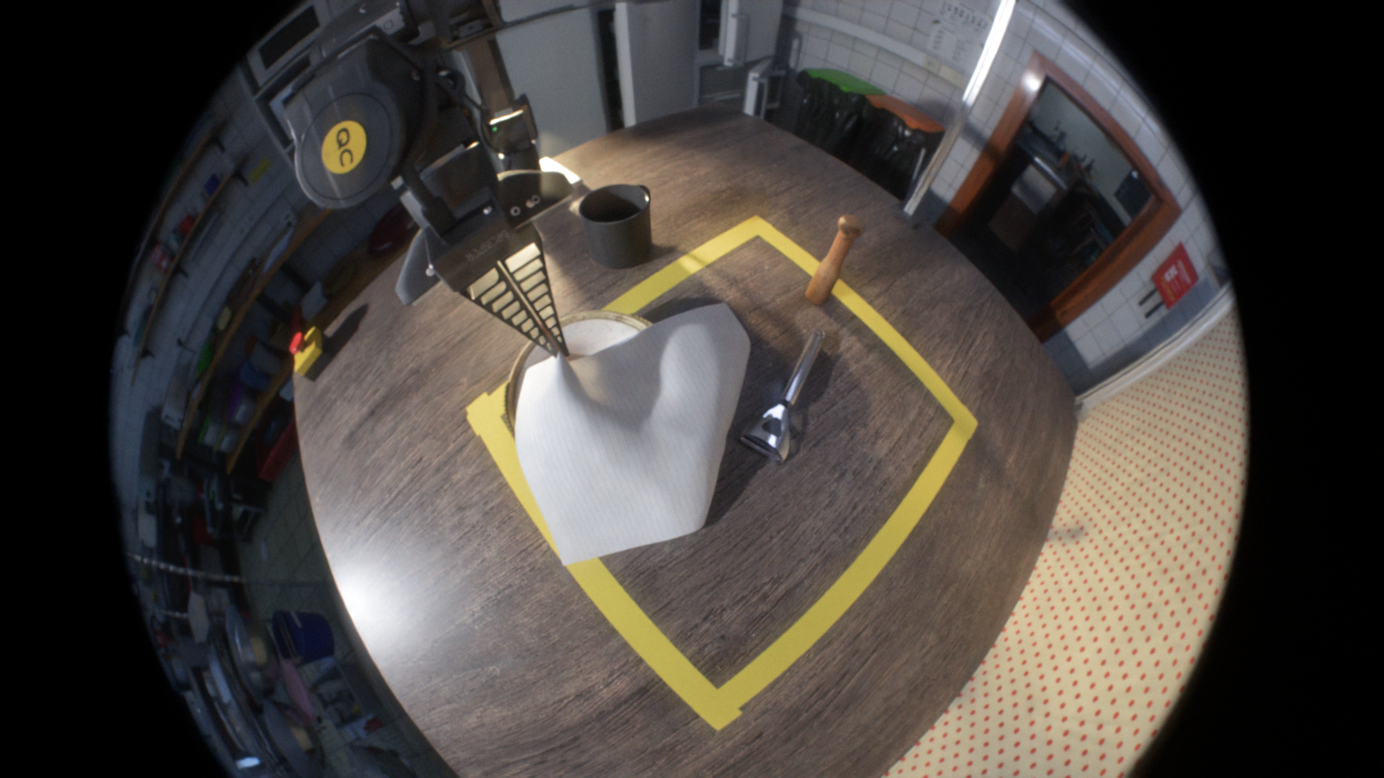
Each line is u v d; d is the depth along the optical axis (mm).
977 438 380
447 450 376
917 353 420
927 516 350
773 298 443
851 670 296
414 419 389
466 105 865
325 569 1085
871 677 291
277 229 717
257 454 1110
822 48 1107
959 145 989
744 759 264
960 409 393
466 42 184
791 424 387
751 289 447
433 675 284
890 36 760
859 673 294
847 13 784
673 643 313
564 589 329
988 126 767
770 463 373
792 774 252
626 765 261
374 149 70
